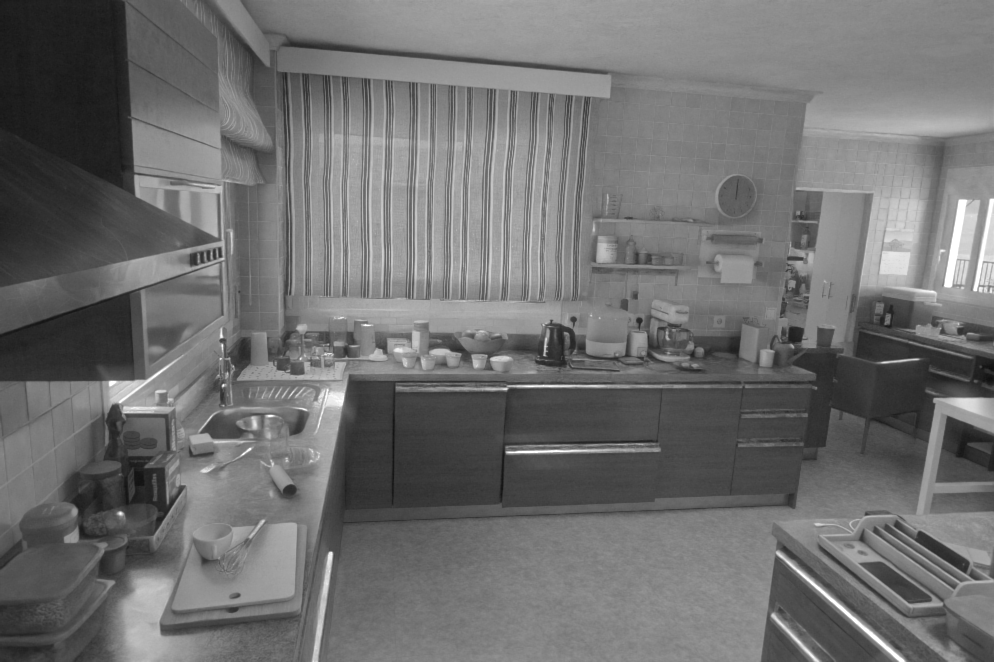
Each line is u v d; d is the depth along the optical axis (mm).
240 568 1453
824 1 2434
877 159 5727
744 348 4071
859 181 5736
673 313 3837
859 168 5713
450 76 3542
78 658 1180
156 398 2002
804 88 3973
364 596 2847
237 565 1465
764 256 4251
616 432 3627
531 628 2680
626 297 4134
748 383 3706
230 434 2641
